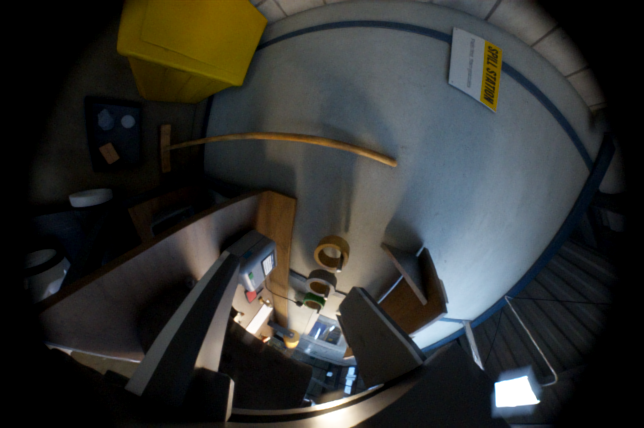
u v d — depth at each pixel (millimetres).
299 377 139
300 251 583
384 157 311
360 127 321
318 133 369
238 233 401
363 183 389
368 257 479
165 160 337
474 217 264
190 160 581
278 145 429
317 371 7416
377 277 499
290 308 887
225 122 461
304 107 340
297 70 265
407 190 347
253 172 515
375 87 239
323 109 327
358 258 495
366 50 163
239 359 123
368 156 320
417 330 193
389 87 223
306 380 134
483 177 203
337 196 434
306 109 342
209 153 597
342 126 337
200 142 308
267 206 513
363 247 470
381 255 457
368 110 287
